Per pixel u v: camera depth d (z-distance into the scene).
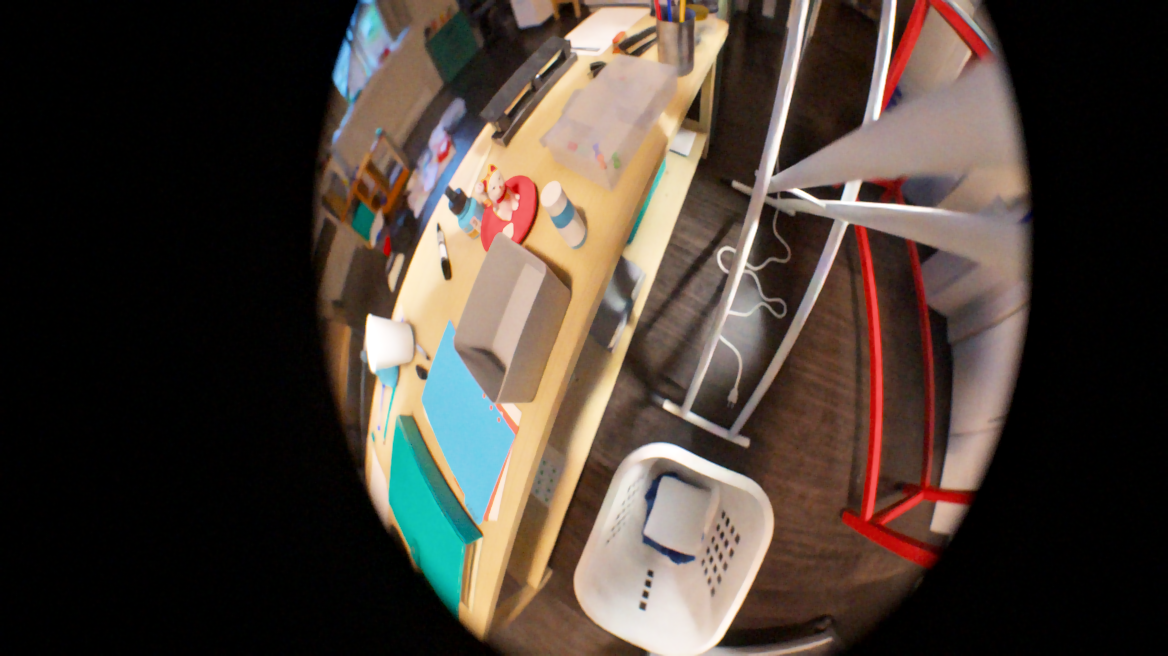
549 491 0.402
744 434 0.554
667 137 0.362
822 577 0.305
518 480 0.177
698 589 0.306
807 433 0.530
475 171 0.369
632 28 0.552
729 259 0.764
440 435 0.178
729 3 1.339
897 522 0.300
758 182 0.336
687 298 0.720
